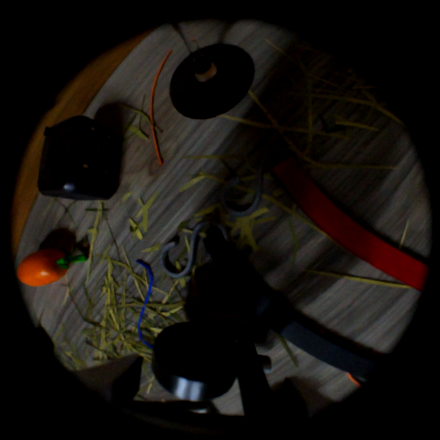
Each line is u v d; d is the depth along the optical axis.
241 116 0.149
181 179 0.163
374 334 0.117
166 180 0.168
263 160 0.137
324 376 0.126
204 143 0.158
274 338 0.139
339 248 0.127
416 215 0.111
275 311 0.132
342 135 0.126
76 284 0.203
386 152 0.117
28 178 0.204
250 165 0.145
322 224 0.124
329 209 0.123
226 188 0.145
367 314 0.120
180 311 0.162
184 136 0.163
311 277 0.132
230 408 0.147
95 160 0.155
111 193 0.175
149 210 0.173
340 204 0.127
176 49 0.169
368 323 0.119
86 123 0.141
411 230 0.112
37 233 0.231
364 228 0.119
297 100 0.135
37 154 0.195
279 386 0.136
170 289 0.165
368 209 0.121
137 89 0.181
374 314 0.118
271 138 0.142
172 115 0.168
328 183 0.130
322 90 0.130
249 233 0.144
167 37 0.174
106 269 0.188
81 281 0.200
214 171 0.155
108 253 0.187
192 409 0.149
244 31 0.148
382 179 0.119
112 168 0.174
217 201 0.154
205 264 0.156
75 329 0.205
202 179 0.158
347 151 0.126
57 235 0.215
